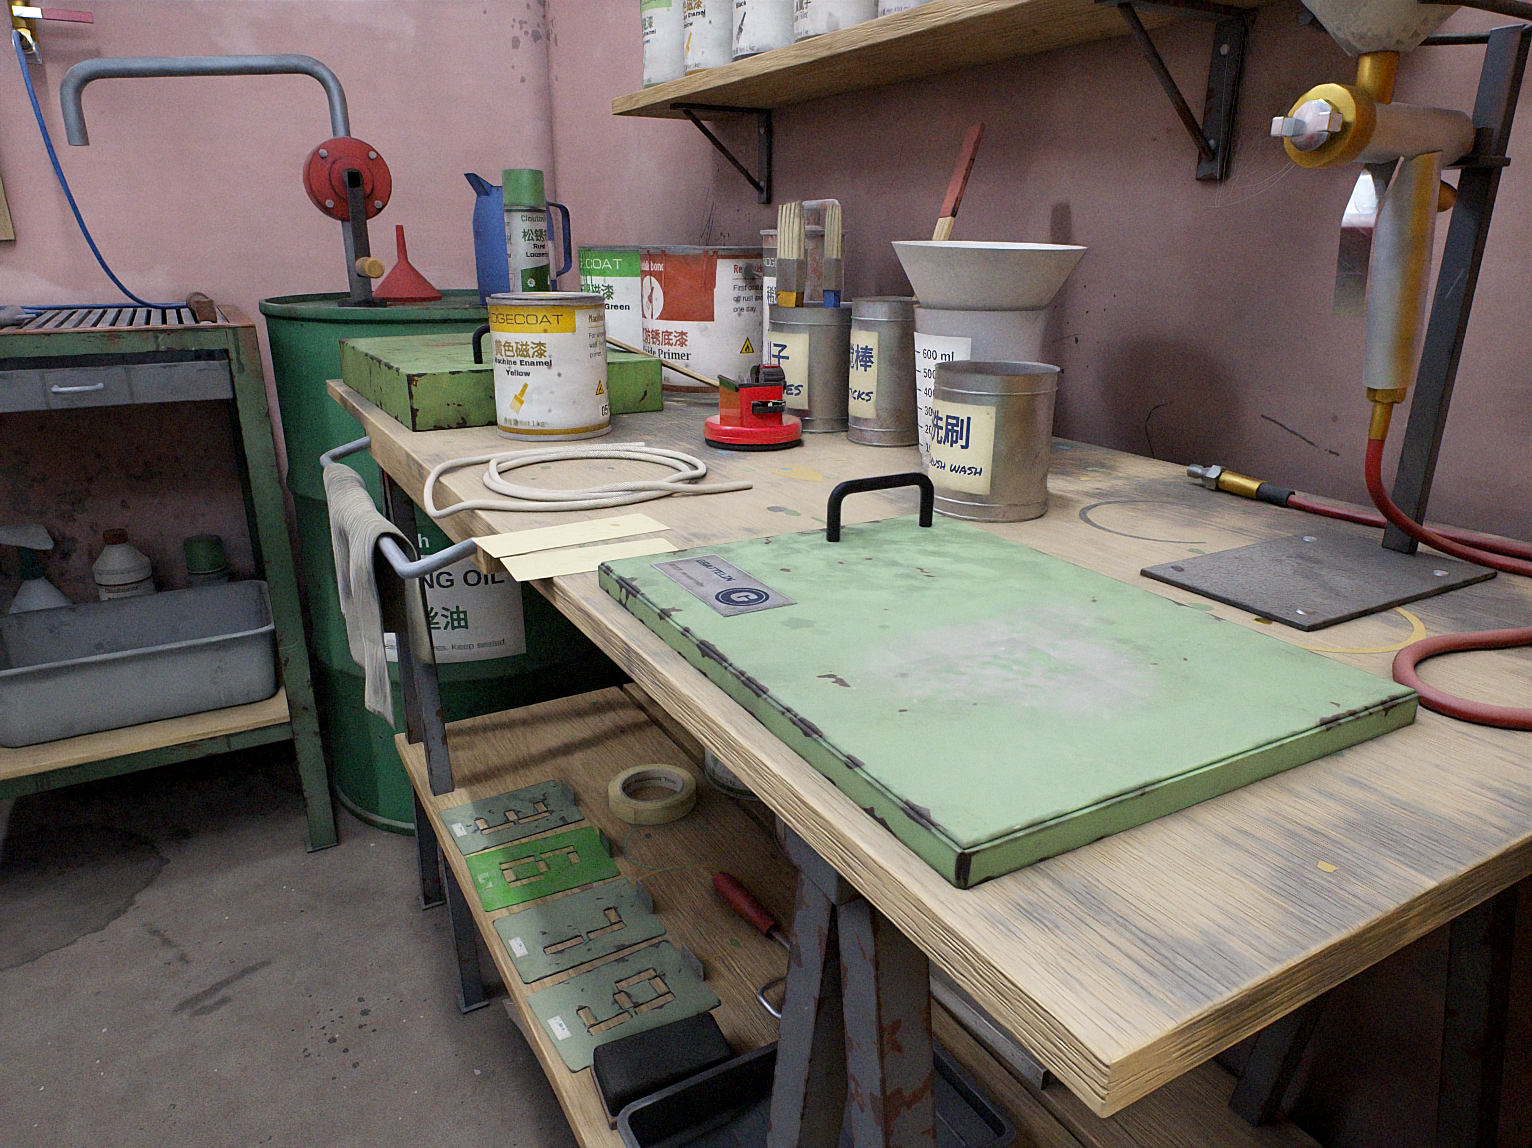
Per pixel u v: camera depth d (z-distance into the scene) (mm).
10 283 1670
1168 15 724
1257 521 665
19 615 1667
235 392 1439
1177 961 259
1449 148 486
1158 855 304
